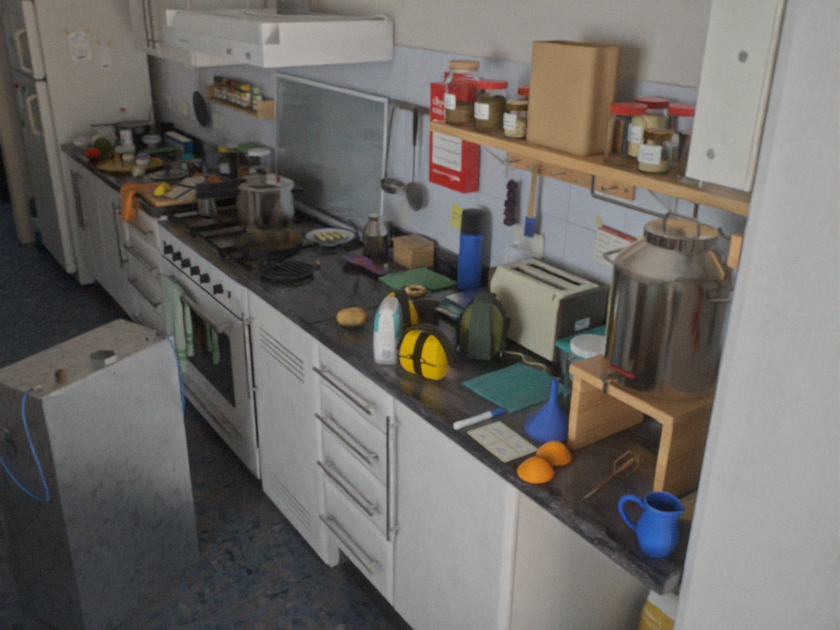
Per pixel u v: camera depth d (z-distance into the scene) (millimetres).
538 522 1771
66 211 4748
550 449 1657
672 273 1425
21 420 2104
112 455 2267
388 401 2055
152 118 4844
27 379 2109
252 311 2703
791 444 1137
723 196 1537
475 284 2507
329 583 2608
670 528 1366
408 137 2780
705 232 1468
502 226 2466
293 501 2772
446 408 1865
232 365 2980
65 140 4605
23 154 5550
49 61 4424
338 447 2373
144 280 3768
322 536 2627
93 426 2185
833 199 1012
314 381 2406
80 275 4908
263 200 3037
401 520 2134
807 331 1079
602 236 2132
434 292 2539
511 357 2117
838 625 1137
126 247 3773
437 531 1987
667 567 1376
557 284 2103
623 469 1600
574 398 1666
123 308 4253
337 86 3059
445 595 2024
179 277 3289
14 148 5495
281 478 2821
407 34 2669
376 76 2863
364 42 2670
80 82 4549
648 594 2177
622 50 1958
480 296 2052
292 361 2513
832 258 1029
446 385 1969
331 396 2334
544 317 2063
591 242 2171
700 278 1417
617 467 1652
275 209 3066
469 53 2430
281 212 3086
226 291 2878
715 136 1131
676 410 1471
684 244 1434
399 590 2236
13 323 4463
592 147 1851
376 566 2327
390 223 2999
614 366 1502
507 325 2055
